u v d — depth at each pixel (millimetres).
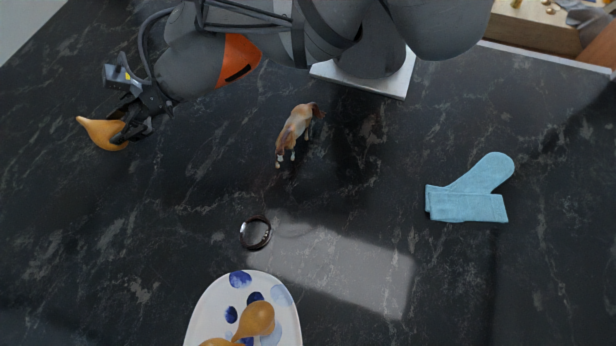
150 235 800
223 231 804
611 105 971
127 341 696
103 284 749
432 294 735
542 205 830
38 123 952
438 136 925
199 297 735
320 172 875
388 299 731
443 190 845
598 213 819
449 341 693
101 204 837
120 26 1136
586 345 688
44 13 1134
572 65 1047
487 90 999
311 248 784
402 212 823
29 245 790
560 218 814
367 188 854
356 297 733
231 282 742
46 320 715
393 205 832
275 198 842
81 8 1179
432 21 413
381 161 889
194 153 904
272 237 796
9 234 803
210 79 609
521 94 991
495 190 849
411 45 466
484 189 845
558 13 2167
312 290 740
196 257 775
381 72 984
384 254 776
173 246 787
